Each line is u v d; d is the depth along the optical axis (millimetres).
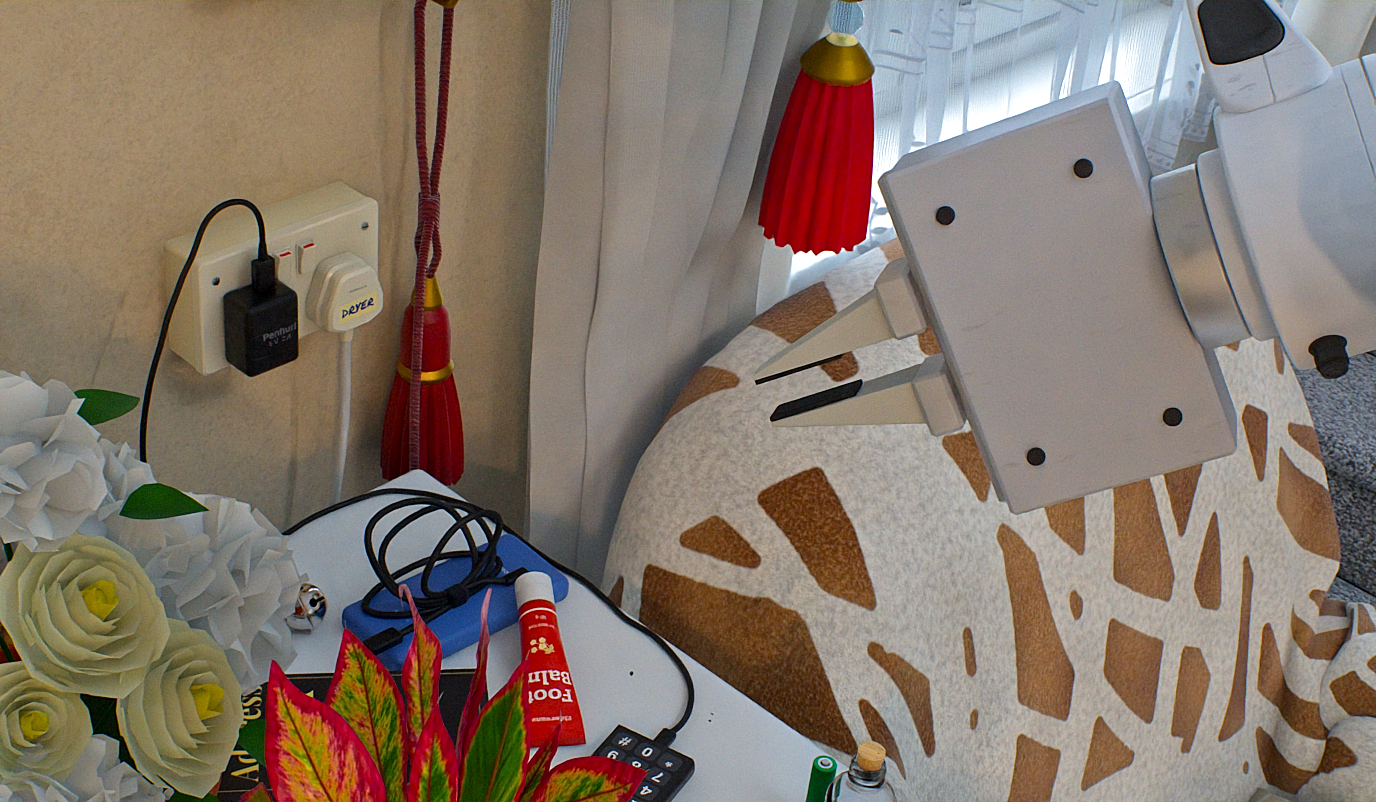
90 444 863
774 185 1449
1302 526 1783
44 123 1147
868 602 1369
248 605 961
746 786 1165
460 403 1554
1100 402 630
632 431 1540
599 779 800
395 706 900
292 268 1294
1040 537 1476
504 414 1603
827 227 1447
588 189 1365
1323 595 1813
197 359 1276
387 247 1410
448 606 1243
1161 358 620
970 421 656
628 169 1357
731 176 1423
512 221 1501
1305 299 579
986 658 1435
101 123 1177
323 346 1407
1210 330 609
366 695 909
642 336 1493
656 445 1454
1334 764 1758
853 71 1393
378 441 1500
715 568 1390
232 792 1094
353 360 1438
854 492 1383
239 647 950
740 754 1187
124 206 1218
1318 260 573
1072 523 1504
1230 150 587
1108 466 636
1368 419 2512
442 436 1456
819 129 1409
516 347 1575
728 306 1566
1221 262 596
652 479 1440
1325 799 1771
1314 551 1799
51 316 1214
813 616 1360
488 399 1578
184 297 1260
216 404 1354
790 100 1427
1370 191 565
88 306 1232
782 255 1580
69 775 858
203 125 1235
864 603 1367
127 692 869
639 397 1526
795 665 1361
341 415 1375
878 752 1055
